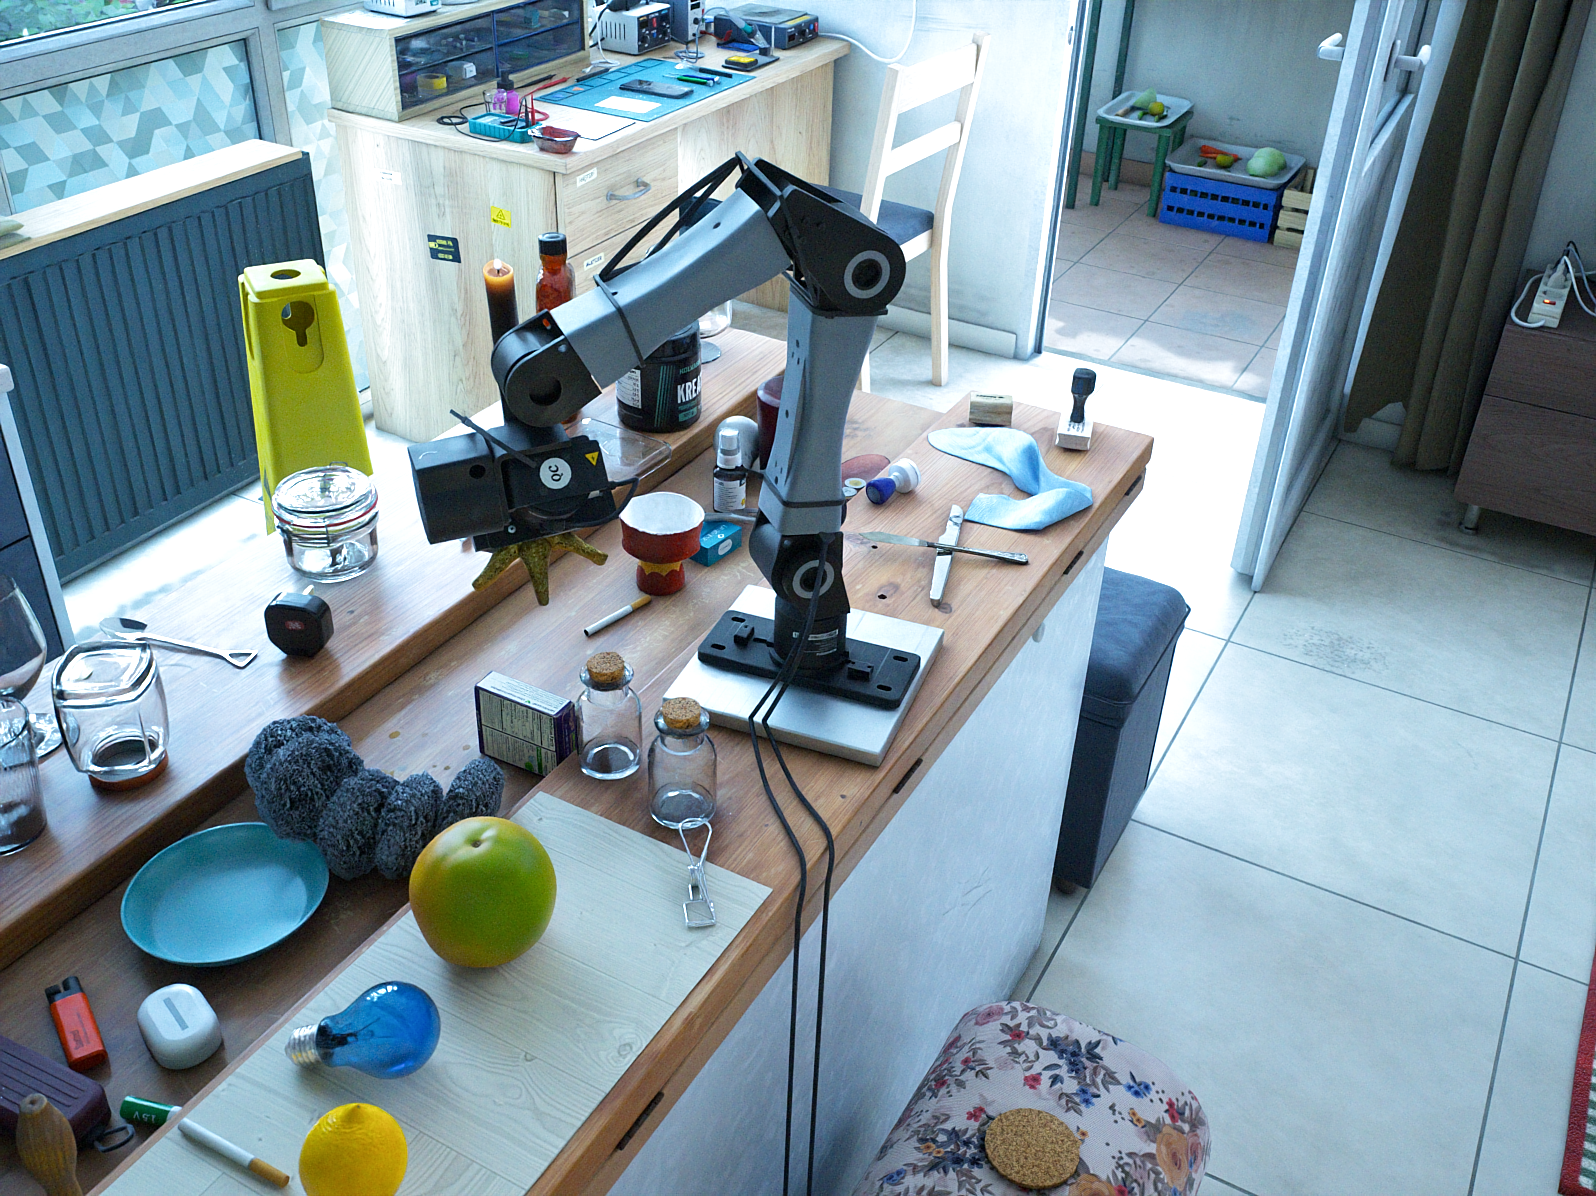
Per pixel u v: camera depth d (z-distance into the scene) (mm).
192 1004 1026
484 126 2997
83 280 2587
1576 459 3042
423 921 1010
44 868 1117
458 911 995
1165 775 2560
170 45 2811
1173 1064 2043
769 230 1075
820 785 1224
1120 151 5158
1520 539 3275
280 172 2901
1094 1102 1444
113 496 2781
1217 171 4780
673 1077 1020
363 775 1146
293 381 1921
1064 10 3516
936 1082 1496
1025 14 3566
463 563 1492
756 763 1245
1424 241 3356
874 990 1497
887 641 1373
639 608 1497
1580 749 2656
